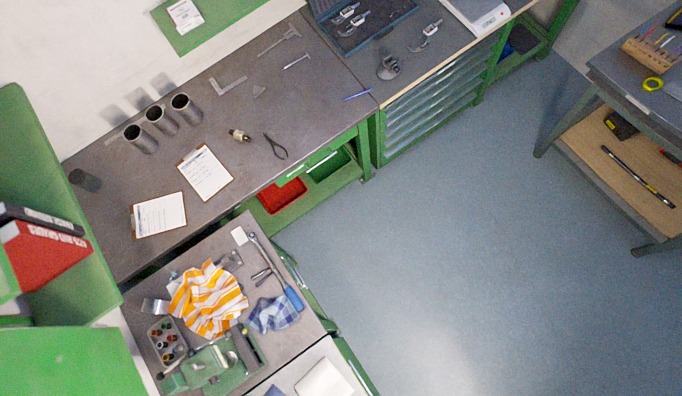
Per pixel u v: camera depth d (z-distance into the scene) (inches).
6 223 39.24
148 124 72.13
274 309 57.14
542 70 104.17
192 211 65.80
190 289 60.31
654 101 61.52
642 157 84.19
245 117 70.05
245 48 74.58
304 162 71.64
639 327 83.64
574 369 82.64
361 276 93.90
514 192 95.40
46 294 45.93
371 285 92.98
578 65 101.69
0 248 33.97
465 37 69.26
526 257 90.55
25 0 50.14
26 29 52.42
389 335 89.19
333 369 55.10
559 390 81.84
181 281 62.36
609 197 83.22
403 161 101.41
